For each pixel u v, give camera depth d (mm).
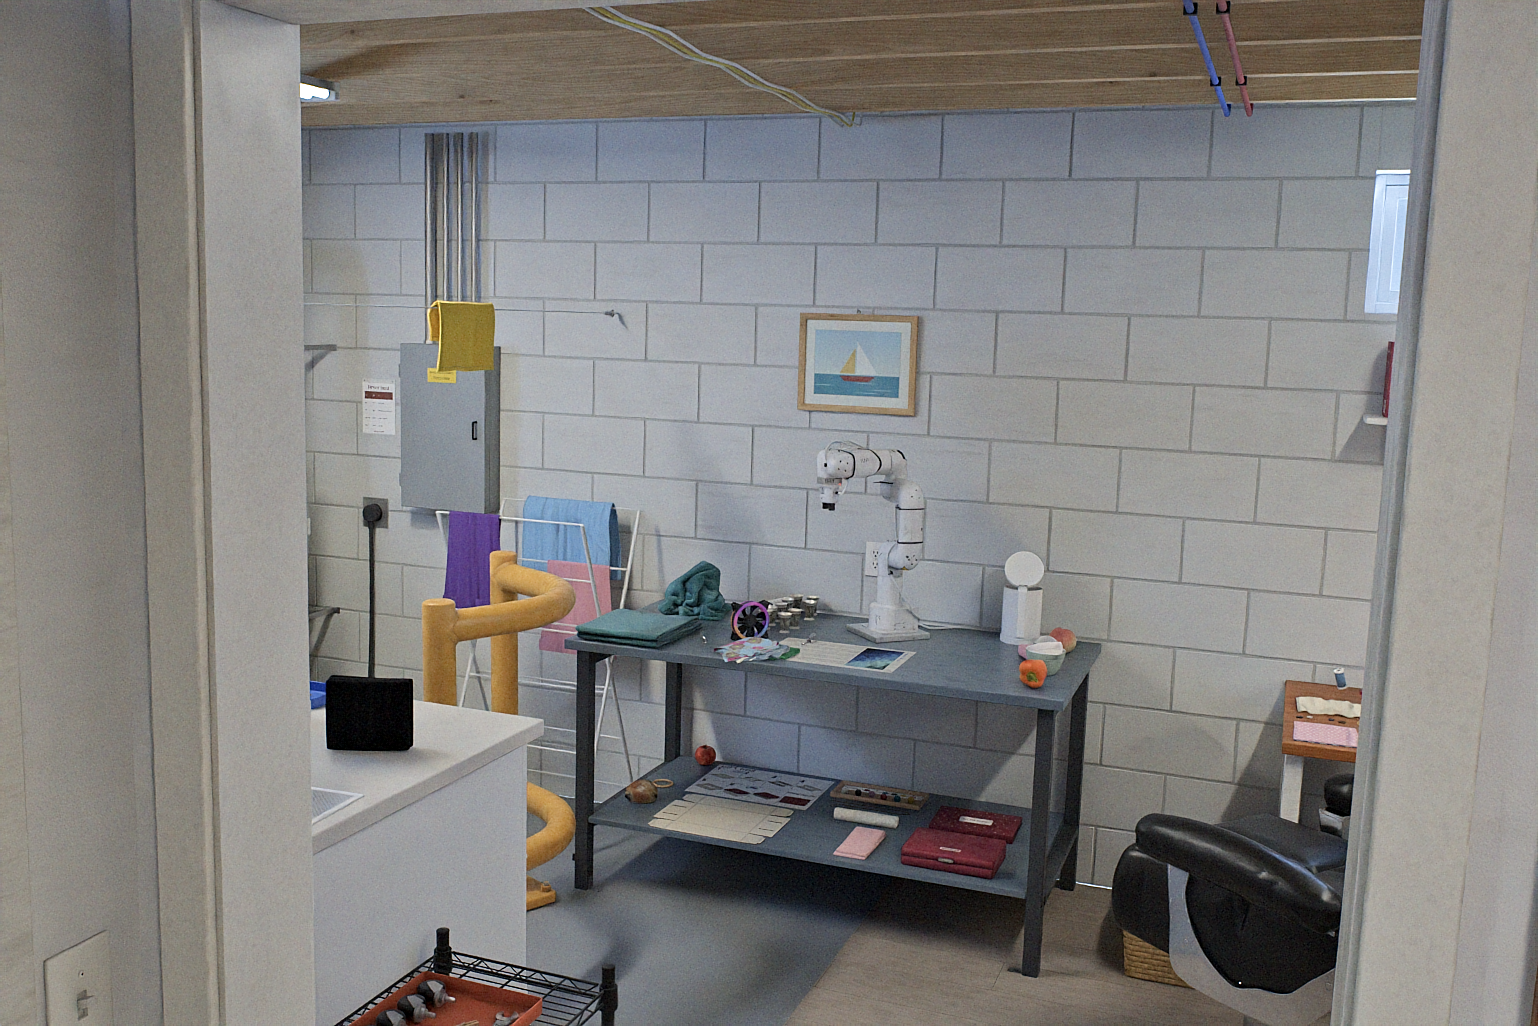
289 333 1286
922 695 4597
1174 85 3792
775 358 4640
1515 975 877
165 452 1203
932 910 4241
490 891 2920
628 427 4866
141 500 1238
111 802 1258
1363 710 972
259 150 1230
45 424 1159
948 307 4410
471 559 4571
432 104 4630
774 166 4560
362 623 5380
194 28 1155
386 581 5315
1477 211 821
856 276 4506
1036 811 3760
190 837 1246
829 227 4518
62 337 1168
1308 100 3685
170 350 1187
